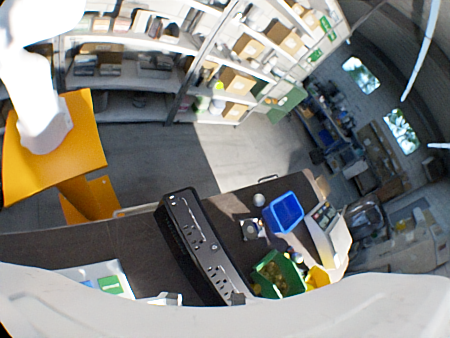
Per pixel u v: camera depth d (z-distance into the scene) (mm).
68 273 159
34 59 108
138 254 290
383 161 4034
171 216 258
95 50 741
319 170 3280
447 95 1026
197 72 1273
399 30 1296
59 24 96
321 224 619
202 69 1431
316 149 3221
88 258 218
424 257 906
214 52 1150
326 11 955
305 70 2215
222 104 1897
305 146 3448
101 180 1004
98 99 999
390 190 3964
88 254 223
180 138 1662
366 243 2337
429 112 2067
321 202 784
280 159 2542
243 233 465
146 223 338
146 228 332
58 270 147
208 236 275
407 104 3167
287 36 1167
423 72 1456
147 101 1493
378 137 4081
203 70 1448
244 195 551
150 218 349
